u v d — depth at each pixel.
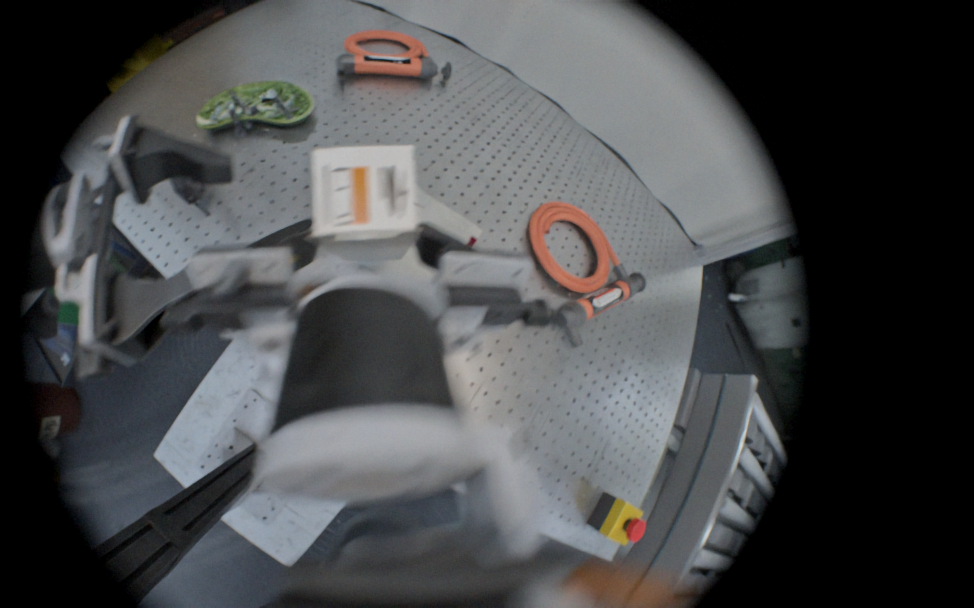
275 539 0.471
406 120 0.398
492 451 0.055
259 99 0.348
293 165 0.349
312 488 0.053
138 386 0.827
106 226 0.090
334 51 0.404
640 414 0.400
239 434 0.476
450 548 0.057
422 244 0.152
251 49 0.372
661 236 0.491
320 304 0.069
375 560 0.053
